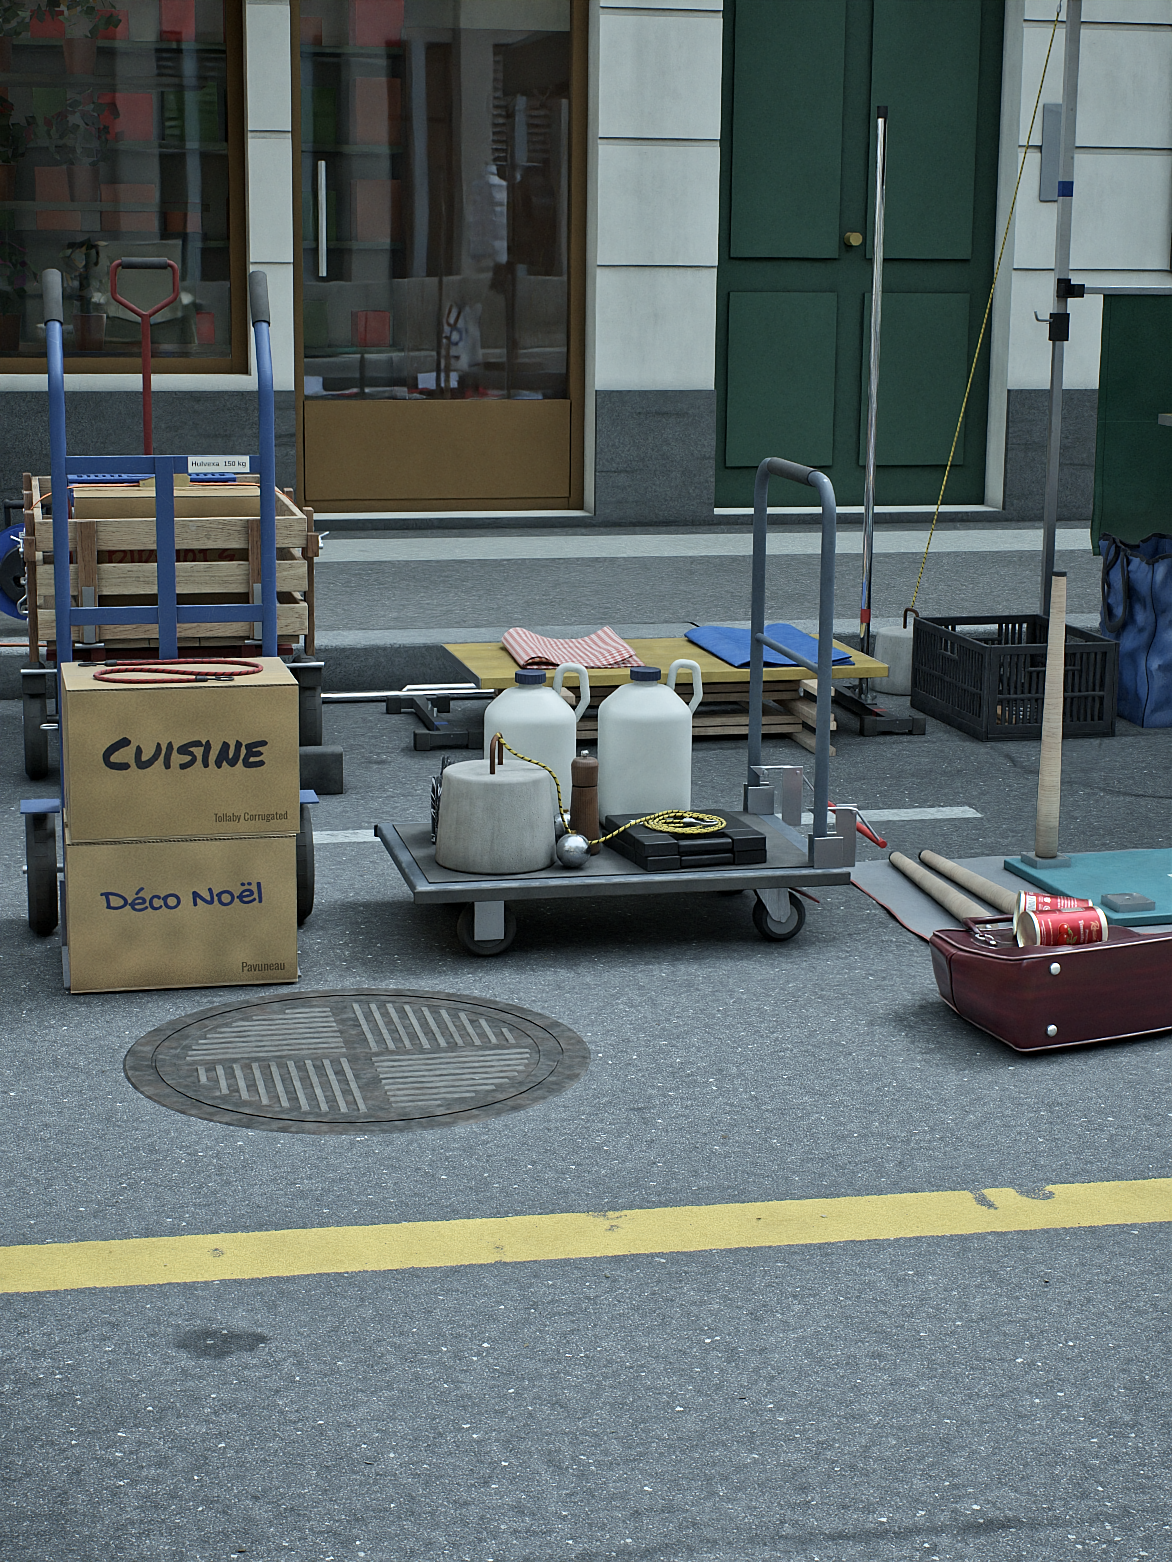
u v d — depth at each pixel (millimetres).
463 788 4309
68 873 4064
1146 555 6665
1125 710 6536
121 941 4104
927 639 6557
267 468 4289
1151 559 6366
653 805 4596
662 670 6078
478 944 4342
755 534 4696
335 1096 3641
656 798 4594
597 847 4458
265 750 4097
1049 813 4901
